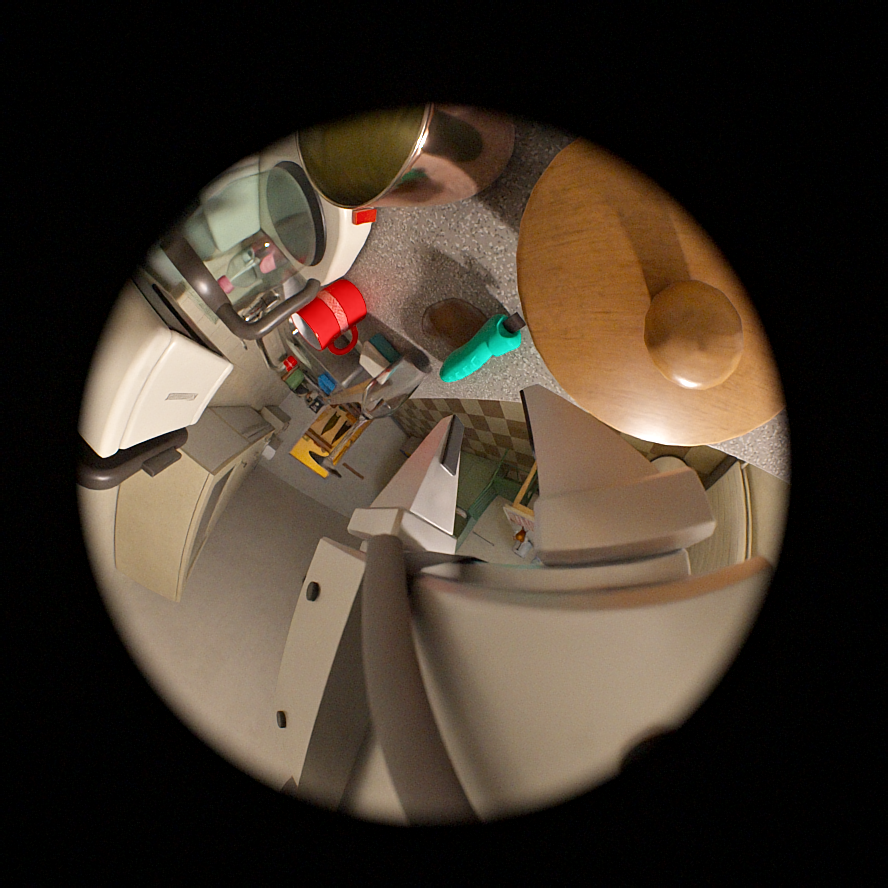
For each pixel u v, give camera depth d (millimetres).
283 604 848
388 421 3753
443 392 292
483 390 226
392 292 156
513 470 2281
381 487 4128
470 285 110
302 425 2630
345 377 681
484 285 103
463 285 113
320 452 4566
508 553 1968
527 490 1563
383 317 205
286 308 94
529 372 155
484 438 2120
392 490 69
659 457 592
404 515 50
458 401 1825
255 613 593
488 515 2429
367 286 160
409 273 123
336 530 2764
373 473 3886
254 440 698
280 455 2490
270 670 349
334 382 737
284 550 1373
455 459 78
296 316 164
